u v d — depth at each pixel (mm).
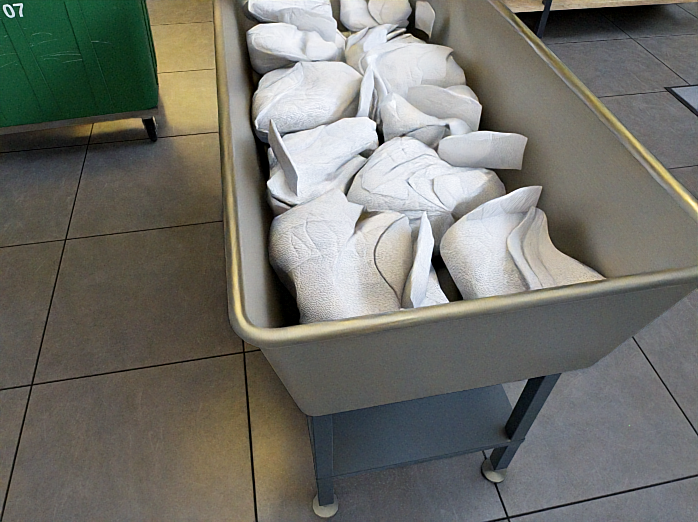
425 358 723
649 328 1699
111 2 1822
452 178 1000
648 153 811
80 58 1935
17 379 1524
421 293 749
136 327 1658
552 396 1526
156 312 1700
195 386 1523
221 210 2039
